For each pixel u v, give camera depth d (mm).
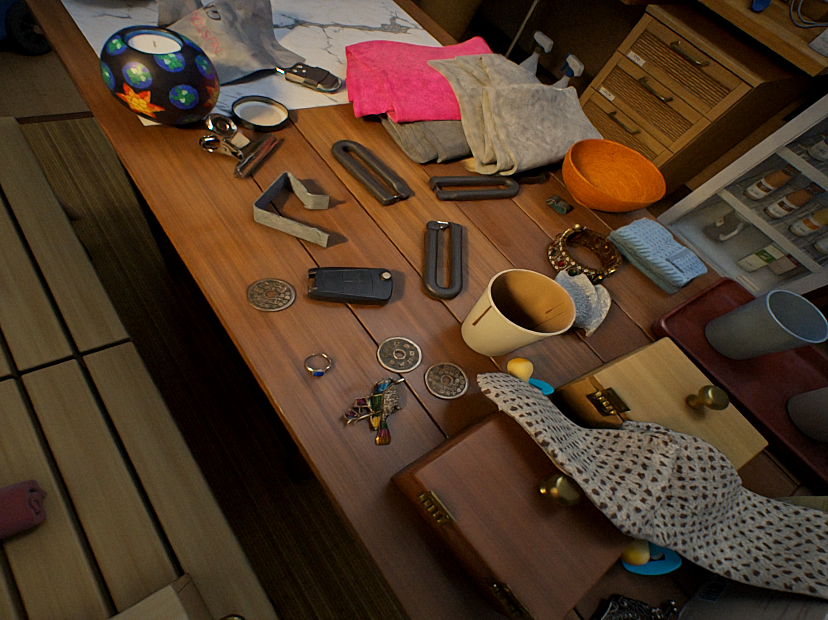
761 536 289
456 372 354
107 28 476
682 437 289
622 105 1372
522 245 457
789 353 464
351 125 493
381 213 431
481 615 268
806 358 459
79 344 568
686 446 285
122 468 506
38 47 1375
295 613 803
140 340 998
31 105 1283
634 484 249
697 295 451
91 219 1132
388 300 365
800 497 342
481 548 236
